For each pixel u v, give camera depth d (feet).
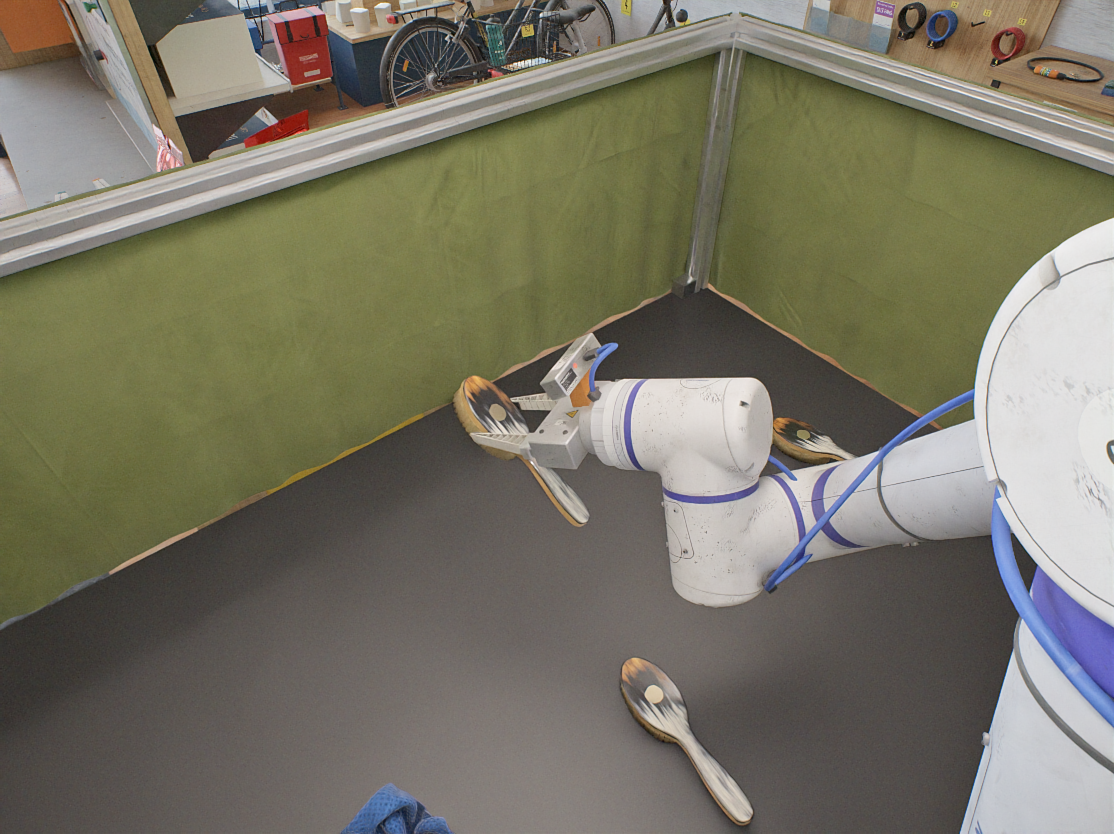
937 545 3.634
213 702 3.100
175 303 3.032
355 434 4.115
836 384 4.512
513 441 2.694
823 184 4.133
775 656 3.218
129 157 7.259
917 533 1.883
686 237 5.034
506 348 4.525
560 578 3.523
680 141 4.416
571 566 3.572
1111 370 0.610
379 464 4.078
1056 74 8.222
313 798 2.819
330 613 3.402
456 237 3.770
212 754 2.944
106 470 3.274
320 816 2.772
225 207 2.926
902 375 4.270
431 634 3.317
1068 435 0.664
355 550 3.658
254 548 3.675
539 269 4.313
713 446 2.193
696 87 4.250
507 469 4.038
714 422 2.181
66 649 3.287
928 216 3.720
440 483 3.971
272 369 3.522
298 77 14.131
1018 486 0.734
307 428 3.860
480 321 4.223
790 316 4.798
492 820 2.755
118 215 2.559
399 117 3.054
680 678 3.150
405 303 3.802
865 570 3.534
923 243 3.811
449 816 2.767
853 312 4.381
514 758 2.917
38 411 2.932
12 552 3.205
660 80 4.041
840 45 3.638
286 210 3.095
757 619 3.350
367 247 3.469
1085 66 8.533
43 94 8.529
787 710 3.043
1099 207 3.084
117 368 3.030
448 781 2.858
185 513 3.681
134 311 2.955
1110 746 0.743
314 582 3.525
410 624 3.355
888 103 3.615
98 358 2.955
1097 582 0.661
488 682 3.149
